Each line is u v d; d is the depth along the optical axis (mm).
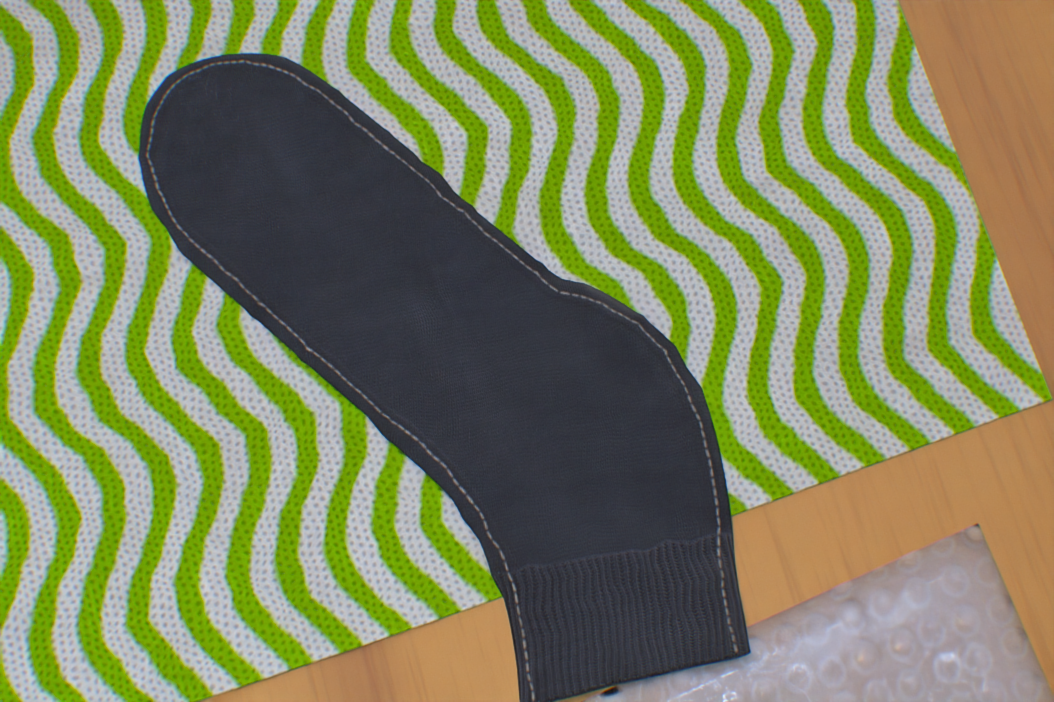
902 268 850
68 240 856
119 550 811
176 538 813
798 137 871
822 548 811
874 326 841
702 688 788
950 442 826
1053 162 867
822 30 888
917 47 886
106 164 868
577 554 807
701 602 800
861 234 855
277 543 812
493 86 880
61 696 792
